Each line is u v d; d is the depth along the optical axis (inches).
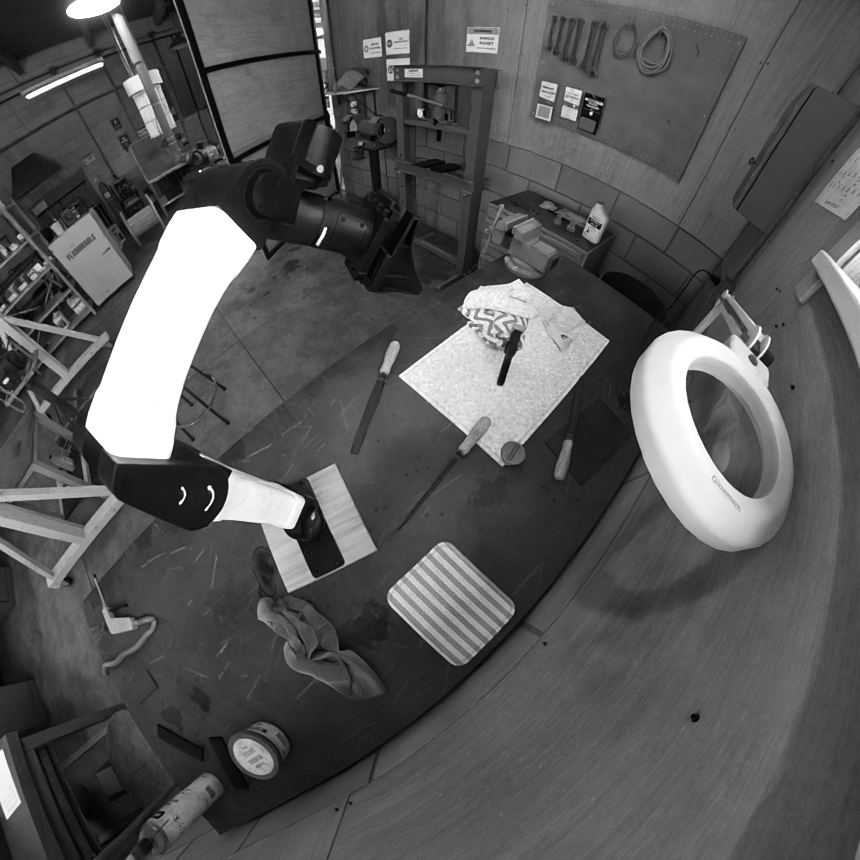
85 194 98.66
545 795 4.90
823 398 5.93
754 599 5.12
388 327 31.39
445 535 22.53
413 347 30.21
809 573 3.69
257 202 6.42
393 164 87.53
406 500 23.68
